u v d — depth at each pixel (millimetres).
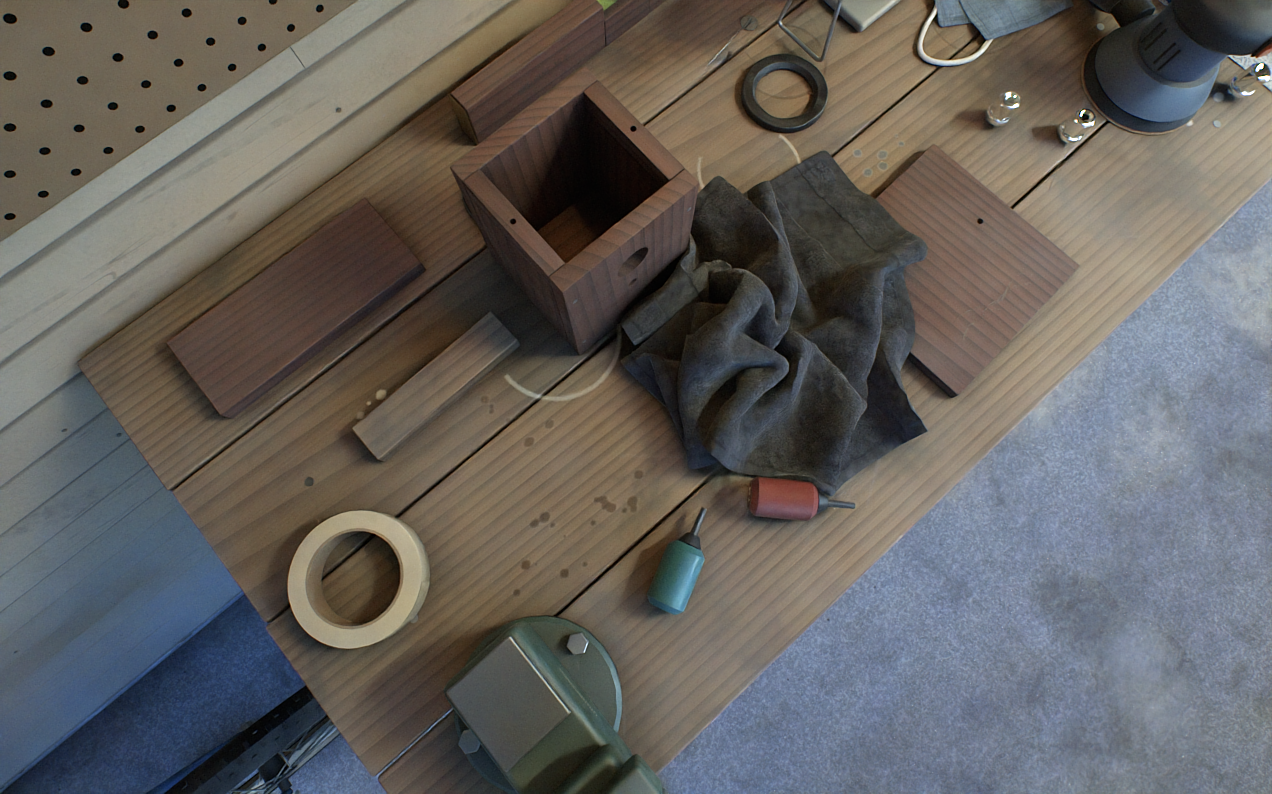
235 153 581
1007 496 1493
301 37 504
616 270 513
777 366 572
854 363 597
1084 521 1482
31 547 803
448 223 657
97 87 433
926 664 1413
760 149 677
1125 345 1574
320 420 612
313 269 625
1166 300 1600
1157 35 629
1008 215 646
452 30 638
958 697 1399
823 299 632
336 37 557
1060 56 703
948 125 684
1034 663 1415
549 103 505
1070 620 1434
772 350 567
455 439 609
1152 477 1505
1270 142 682
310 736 1322
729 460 573
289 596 553
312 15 496
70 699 1245
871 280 589
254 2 460
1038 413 1536
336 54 578
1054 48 705
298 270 624
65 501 787
